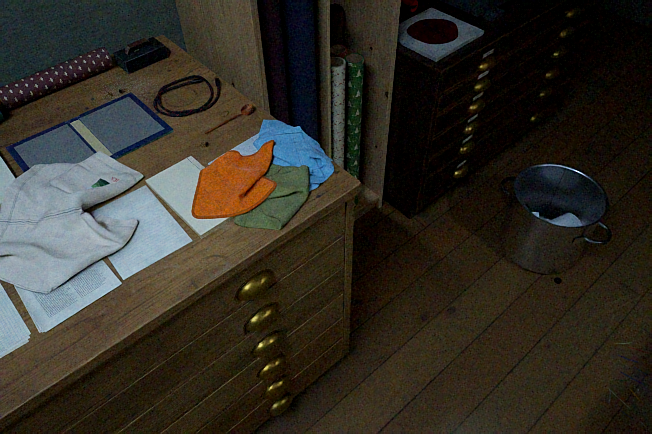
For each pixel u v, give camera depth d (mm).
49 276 973
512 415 1706
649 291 2023
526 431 1671
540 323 1934
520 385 1774
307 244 1179
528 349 1864
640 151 2574
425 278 2076
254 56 1377
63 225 1060
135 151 1239
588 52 3192
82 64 1409
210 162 1204
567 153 2570
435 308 1982
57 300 956
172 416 1203
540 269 2036
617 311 1965
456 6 1906
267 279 1112
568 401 1735
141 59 1461
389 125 2026
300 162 1175
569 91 2920
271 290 1185
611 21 3447
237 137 1270
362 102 2021
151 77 1450
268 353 1295
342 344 1685
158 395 1112
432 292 2031
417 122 1892
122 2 1477
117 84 1428
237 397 1379
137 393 1055
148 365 1026
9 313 940
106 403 1003
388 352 1862
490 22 1879
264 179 1144
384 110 1942
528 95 2303
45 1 1343
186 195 1121
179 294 965
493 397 1747
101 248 1016
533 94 2336
